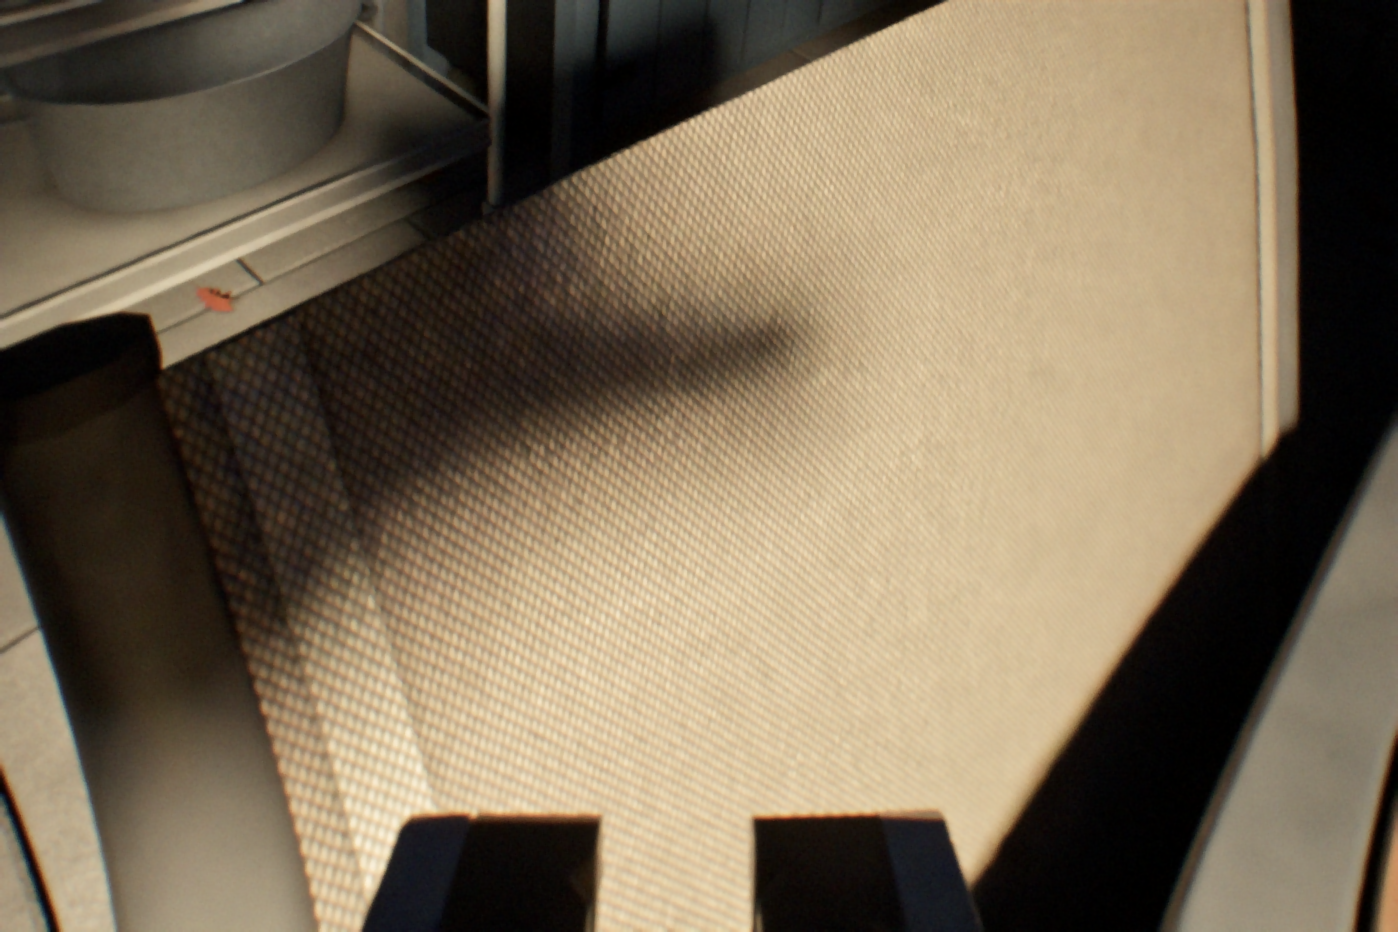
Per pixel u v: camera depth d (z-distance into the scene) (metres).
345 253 1.578
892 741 0.313
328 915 0.188
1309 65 2.322
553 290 0.216
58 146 1.239
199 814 0.168
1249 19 0.456
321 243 1.592
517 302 0.210
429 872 0.076
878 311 0.295
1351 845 0.336
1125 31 0.387
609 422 0.228
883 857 0.078
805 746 0.283
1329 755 0.356
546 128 1.907
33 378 0.154
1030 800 0.380
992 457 0.341
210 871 0.170
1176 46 0.415
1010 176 0.339
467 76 2.028
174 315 1.441
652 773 0.242
